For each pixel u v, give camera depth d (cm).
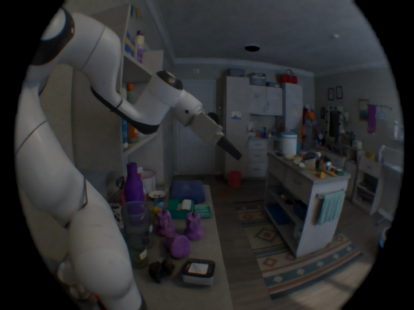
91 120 59.4
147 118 48.4
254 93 394.6
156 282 51.2
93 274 15.0
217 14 190.6
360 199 240.0
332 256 149.8
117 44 30.9
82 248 16.1
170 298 45.0
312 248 162.0
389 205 169.6
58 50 16.4
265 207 269.4
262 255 180.6
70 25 16.7
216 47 324.4
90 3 52.4
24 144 13.0
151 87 46.9
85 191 25.0
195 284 52.3
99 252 16.9
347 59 245.4
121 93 60.3
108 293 16.1
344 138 327.8
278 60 374.5
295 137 231.6
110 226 22.9
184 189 124.6
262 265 164.7
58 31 14.1
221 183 402.7
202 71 414.8
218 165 455.9
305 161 190.3
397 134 160.4
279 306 107.7
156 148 134.3
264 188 370.8
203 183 402.1
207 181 413.9
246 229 234.7
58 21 13.2
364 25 111.2
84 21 22.4
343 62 270.1
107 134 61.0
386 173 188.7
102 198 30.8
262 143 400.5
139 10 126.0
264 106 401.2
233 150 55.4
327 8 120.8
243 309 111.8
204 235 81.9
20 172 12.6
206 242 76.7
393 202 159.8
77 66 26.9
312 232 157.0
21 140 12.5
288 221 220.8
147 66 123.4
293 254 173.0
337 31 161.3
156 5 156.6
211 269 54.2
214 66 414.8
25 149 13.1
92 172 78.2
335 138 359.2
